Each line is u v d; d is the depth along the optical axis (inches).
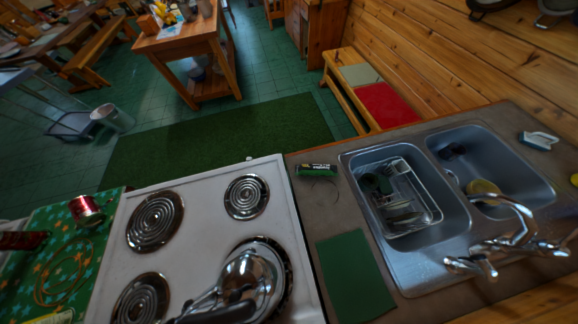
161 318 16.68
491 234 18.94
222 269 14.77
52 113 94.96
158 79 104.46
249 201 21.73
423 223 24.30
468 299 16.28
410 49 47.51
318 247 19.73
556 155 23.57
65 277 19.07
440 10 37.26
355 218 21.30
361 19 64.72
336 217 21.55
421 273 17.62
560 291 14.88
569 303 13.60
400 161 27.99
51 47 78.98
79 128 76.18
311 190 23.73
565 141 24.64
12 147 82.12
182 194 23.53
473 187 28.41
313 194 23.40
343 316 16.27
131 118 82.42
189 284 17.80
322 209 22.23
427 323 15.63
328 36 80.14
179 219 21.61
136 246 20.40
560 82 24.05
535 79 26.35
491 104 29.69
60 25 92.22
